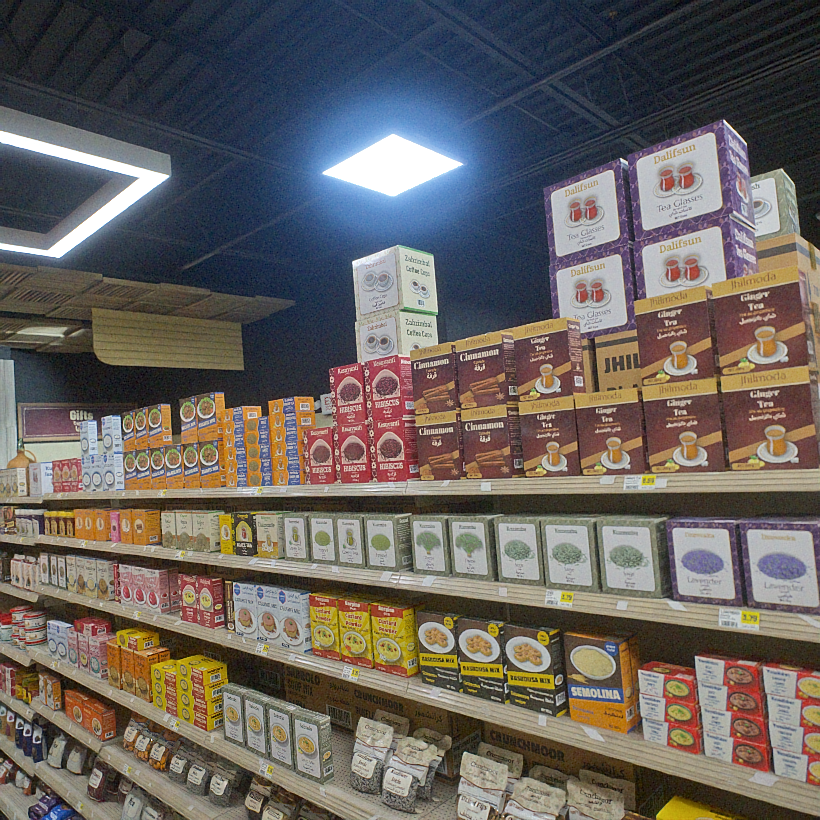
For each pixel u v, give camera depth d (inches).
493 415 57.72
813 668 40.10
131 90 155.44
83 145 109.18
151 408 103.69
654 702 45.84
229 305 248.30
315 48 144.93
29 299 219.81
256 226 184.03
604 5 137.04
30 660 133.43
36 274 194.39
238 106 166.04
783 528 40.18
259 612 80.20
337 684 82.22
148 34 131.29
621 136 148.06
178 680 90.31
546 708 51.96
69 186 203.17
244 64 145.92
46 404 317.40
